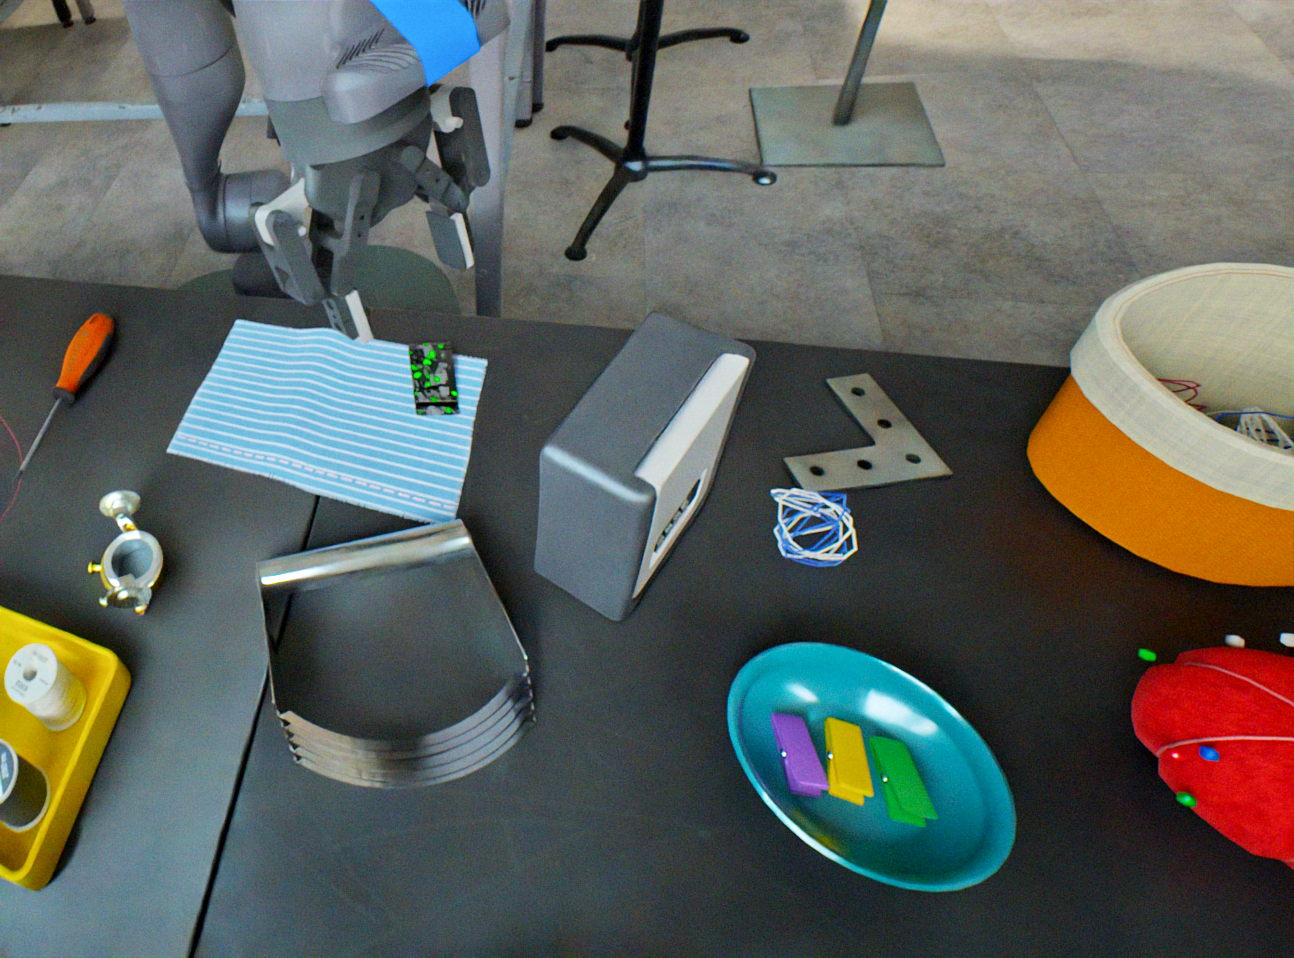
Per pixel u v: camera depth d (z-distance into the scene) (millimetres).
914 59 1546
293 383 503
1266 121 1229
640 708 331
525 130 1742
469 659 363
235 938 316
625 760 320
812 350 421
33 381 582
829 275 1264
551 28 1995
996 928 260
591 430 302
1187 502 289
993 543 335
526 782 324
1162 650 296
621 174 1465
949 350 1122
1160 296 313
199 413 513
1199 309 318
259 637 399
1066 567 322
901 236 1275
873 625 328
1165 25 1422
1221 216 1143
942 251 1235
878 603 332
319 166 383
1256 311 310
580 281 1402
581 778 320
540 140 1703
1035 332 1104
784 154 1456
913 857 271
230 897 326
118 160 2159
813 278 1268
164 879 338
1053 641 307
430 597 388
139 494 483
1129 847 264
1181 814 265
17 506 504
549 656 355
